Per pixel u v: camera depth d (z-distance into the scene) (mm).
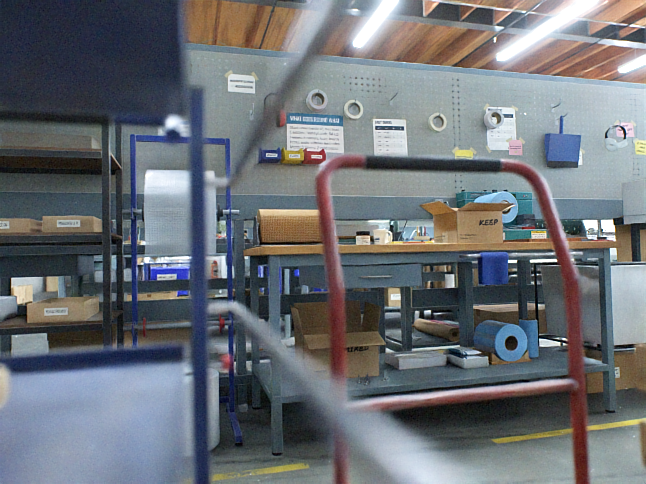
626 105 3434
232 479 1791
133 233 2321
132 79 554
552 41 9026
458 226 2324
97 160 2292
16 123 2437
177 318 2718
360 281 2138
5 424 435
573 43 8538
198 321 680
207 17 7859
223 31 8353
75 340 2729
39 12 401
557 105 3219
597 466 1833
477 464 1873
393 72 2979
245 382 2683
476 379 2244
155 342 2797
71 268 2788
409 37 8737
